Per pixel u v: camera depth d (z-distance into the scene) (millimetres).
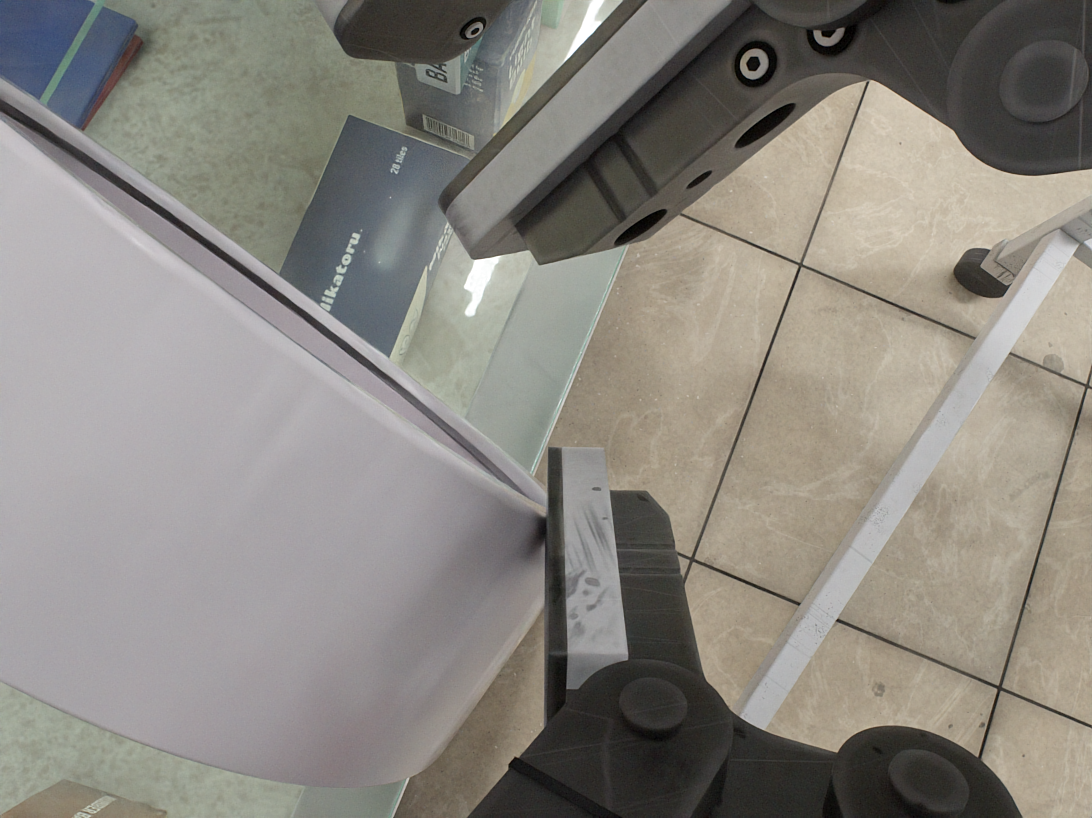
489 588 108
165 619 85
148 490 83
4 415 80
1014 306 905
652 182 81
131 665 85
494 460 181
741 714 813
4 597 80
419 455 93
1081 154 57
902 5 65
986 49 59
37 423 80
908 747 63
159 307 81
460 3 99
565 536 87
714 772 61
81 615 82
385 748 109
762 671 833
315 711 97
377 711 104
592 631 75
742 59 72
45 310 80
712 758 62
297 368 85
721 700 67
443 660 109
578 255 87
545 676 88
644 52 73
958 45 64
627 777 60
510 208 85
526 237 90
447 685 113
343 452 89
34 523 80
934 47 65
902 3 65
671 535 94
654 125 79
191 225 189
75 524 81
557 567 82
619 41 74
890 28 66
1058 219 939
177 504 84
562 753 62
